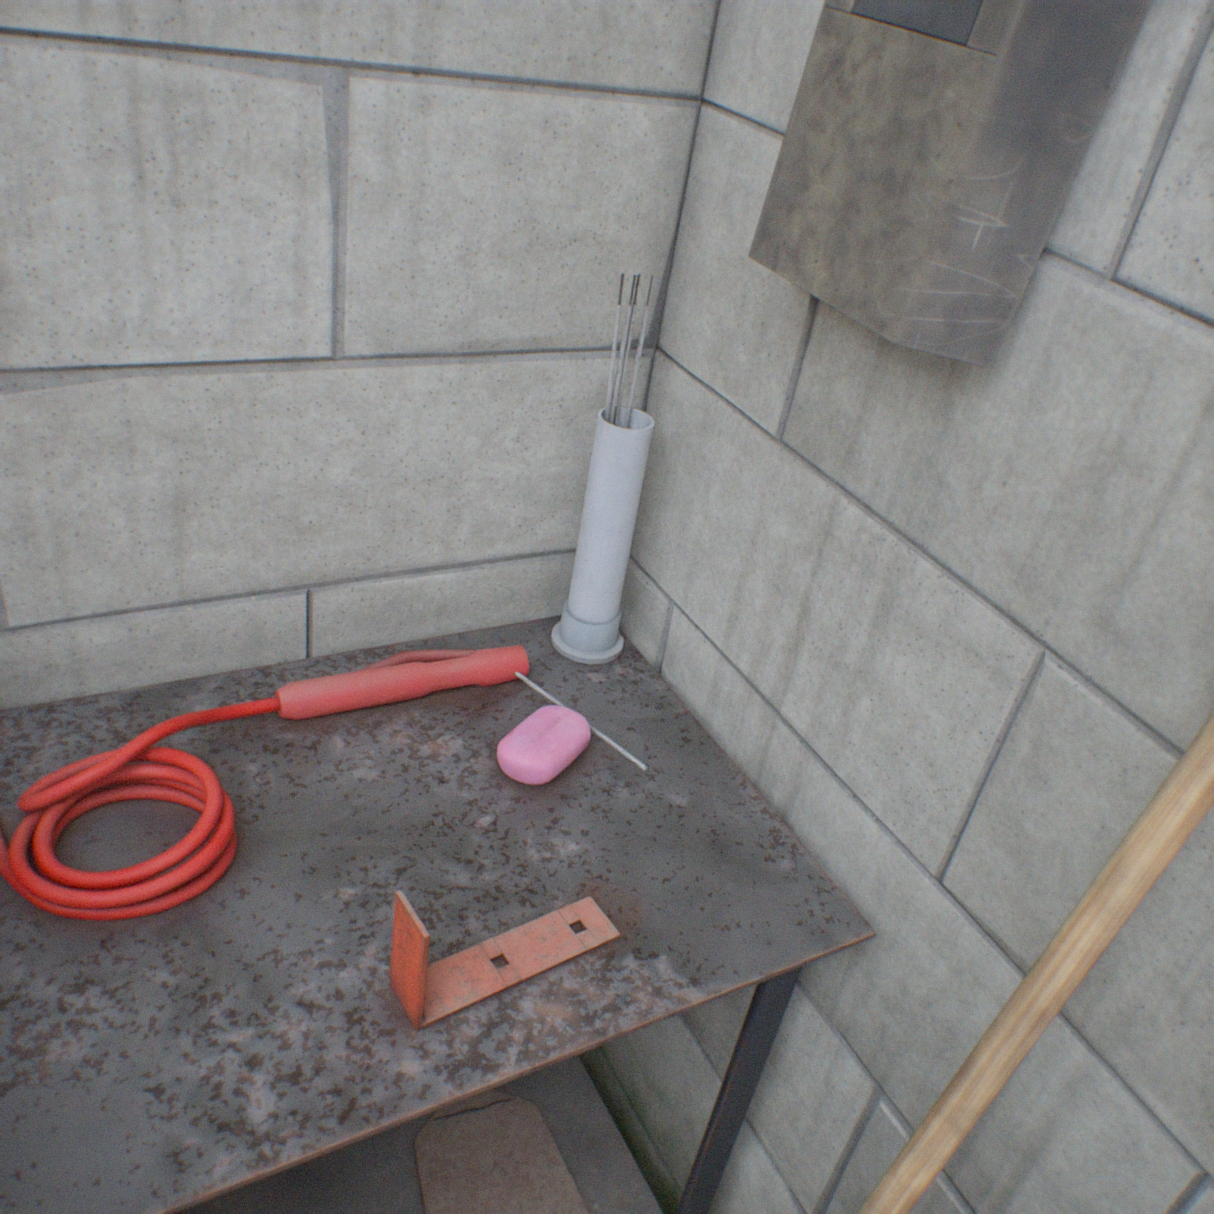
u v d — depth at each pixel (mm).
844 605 839
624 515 977
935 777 782
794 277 710
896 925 842
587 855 845
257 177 760
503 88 810
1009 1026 597
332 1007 699
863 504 807
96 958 699
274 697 904
